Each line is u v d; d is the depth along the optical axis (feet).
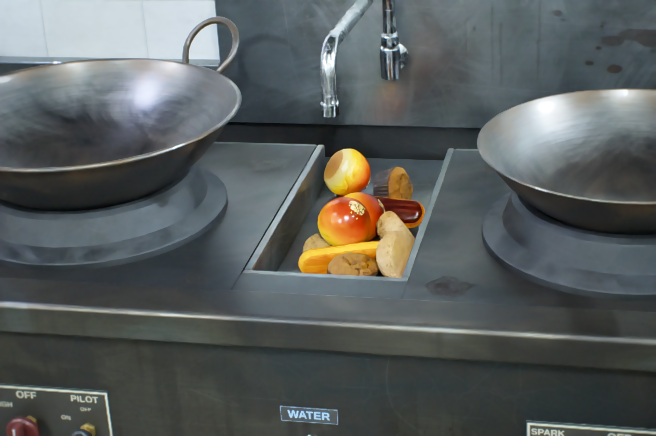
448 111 7.466
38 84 7.052
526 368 5.424
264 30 7.498
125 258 6.114
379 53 7.413
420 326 5.394
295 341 5.529
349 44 7.428
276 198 6.696
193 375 5.775
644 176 6.353
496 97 7.375
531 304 5.577
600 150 6.461
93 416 5.972
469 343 5.364
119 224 6.171
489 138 6.170
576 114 6.518
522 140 6.353
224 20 6.933
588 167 6.405
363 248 6.323
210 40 8.285
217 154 7.268
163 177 6.138
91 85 7.109
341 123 7.629
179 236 6.260
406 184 6.912
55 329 5.755
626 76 7.177
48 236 6.152
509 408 5.516
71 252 6.122
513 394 5.485
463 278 5.818
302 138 7.778
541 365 5.404
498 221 6.165
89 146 6.966
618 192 6.304
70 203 6.067
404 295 5.707
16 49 8.587
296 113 7.661
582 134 6.490
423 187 7.260
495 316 5.421
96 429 5.997
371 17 7.339
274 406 5.753
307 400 5.706
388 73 7.273
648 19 7.030
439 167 7.498
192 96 6.910
